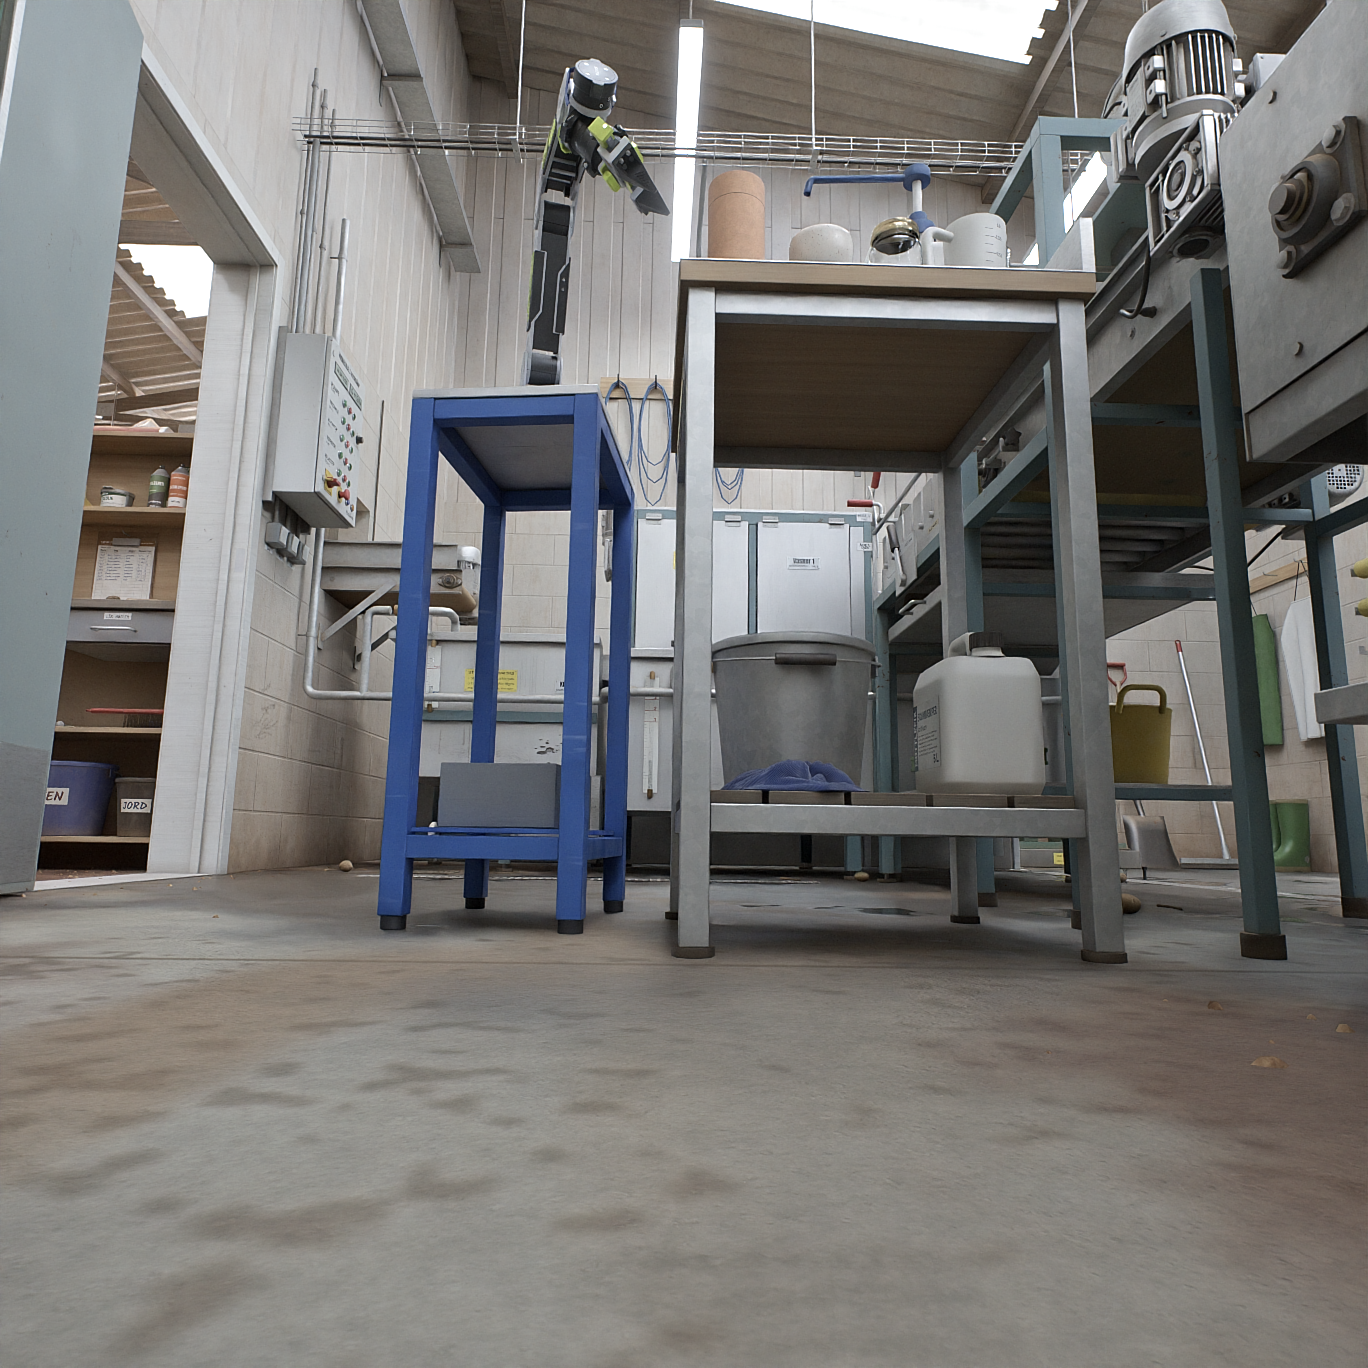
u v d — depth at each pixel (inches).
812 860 180.74
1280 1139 17.68
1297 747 204.70
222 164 109.06
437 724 137.40
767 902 79.72
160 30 96.00
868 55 217.24
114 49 82.73
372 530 170.86
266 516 124.42
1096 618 45.92
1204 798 90.84
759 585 139.66
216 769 113.80
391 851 53.36
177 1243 12.52
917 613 110.76
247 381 122.07
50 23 71.38
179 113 99.19
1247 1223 13.73
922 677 54.70
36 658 74.10
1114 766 95.99
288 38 129.16
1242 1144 17.35
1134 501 96.68
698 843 43.50
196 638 116.43
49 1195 14.08
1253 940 45.84
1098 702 45.21
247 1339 10.19
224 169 109.59
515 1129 17.56
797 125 240.46
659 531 140.61
